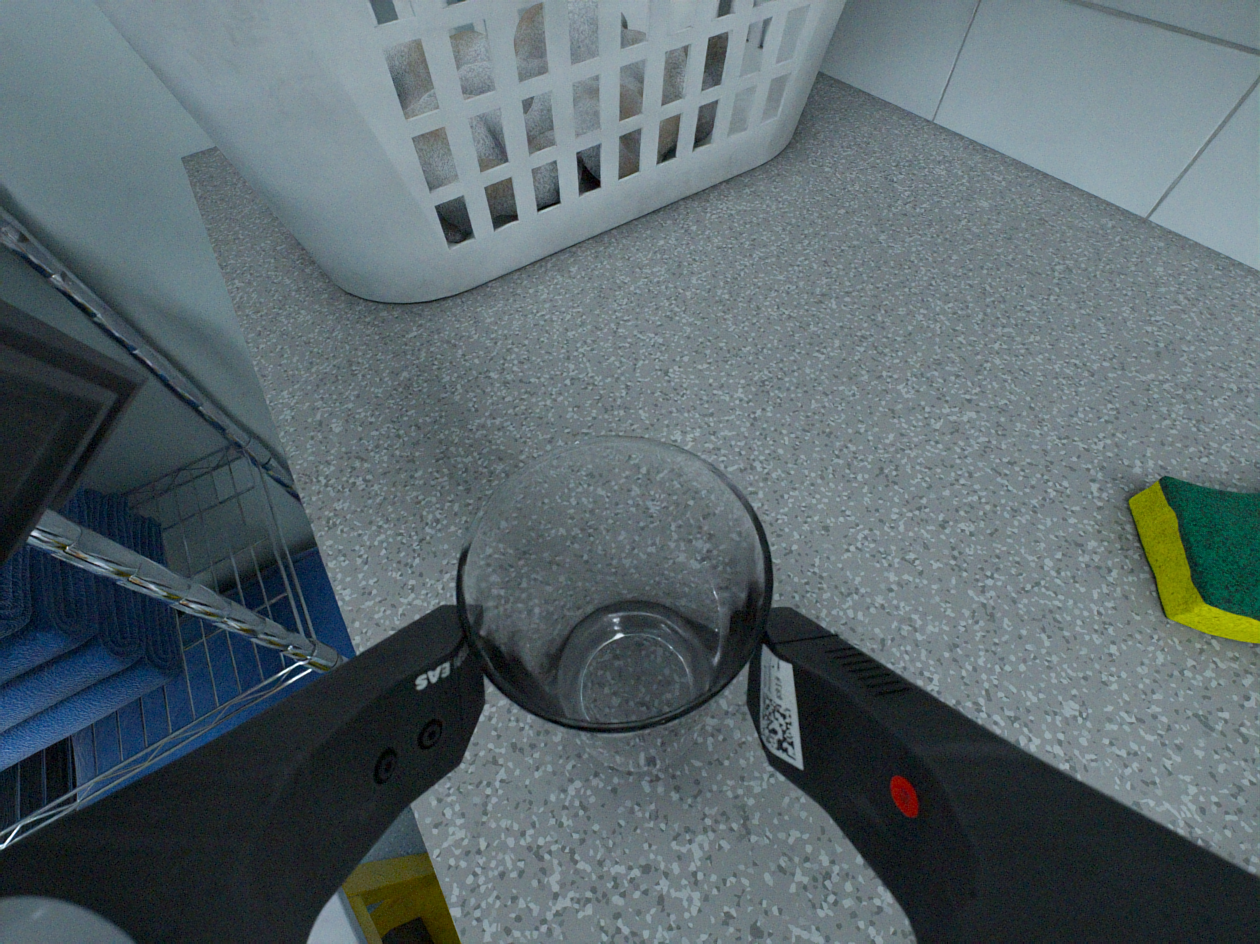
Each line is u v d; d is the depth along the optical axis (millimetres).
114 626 528
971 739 76
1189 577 226
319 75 242
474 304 380
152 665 553
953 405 308
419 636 103
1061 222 394
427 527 283
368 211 308
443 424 321
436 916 789
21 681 479
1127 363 318
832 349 337
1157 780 204
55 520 337
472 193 328
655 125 364
